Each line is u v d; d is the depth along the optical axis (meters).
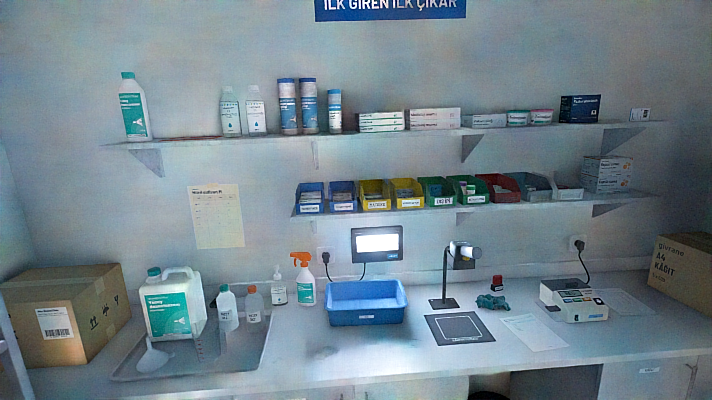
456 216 1.660
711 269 1.365
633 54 1.534
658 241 1.576
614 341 1.267
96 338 1.304
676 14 1.504
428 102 1.522
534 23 1.472
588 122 1.425
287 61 1.440
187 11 1.368
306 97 1.326
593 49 1.516
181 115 1.463
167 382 1.153
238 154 1.520
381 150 1.560
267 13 1.390
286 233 1.626
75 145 1.463
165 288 1.297
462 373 1.170
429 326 1.391
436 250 1.703
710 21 1.522
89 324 1.271
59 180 1.493
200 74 1.429
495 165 1.616
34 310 1.186
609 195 1.464
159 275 1.343
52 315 1.195
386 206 1.375
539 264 1.742
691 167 1.689
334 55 1.447
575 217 1.712
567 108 1.427
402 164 1.583
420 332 1.359
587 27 1.491
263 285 1.663
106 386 1.146
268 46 1.421
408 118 1.370
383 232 1.591
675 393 1.286
